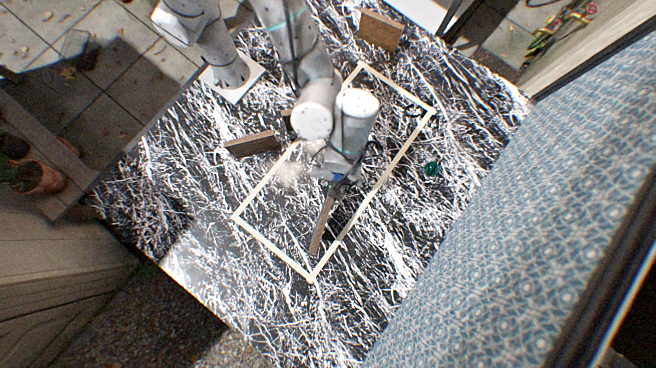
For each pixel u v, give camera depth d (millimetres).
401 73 1185
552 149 795
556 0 2180
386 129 1137
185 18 706
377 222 1065
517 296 548
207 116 1147
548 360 382
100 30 2128
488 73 1185
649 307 1750
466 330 613
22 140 1418
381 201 1080
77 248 1469
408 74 1184
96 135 1968
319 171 767
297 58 597
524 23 2141
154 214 1071
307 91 624
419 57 1199
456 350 599
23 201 1484
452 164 1108
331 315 1001
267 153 1117
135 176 1099
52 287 1238
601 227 484
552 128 878
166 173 1101
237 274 1028
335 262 1036
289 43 564
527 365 437
